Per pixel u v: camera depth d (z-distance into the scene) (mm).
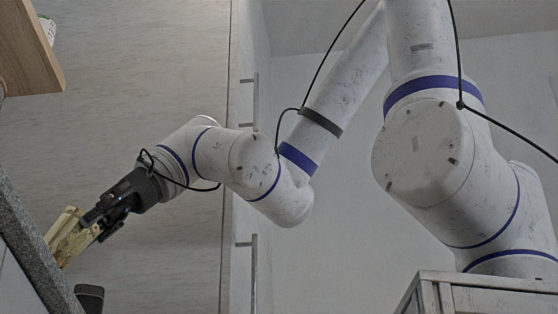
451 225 1303
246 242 1787
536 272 1311
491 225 1316
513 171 1374
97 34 2211
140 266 1734
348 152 2689
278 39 2947
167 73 2086
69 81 2111
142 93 2052
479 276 1157
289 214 1714
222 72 2064
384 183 1291
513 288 1155
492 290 1148
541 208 1410
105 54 2158
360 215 2530
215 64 2085
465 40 2942
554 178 2529
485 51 2896
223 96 2012
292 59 2988
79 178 1905
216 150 1634
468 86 1382
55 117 2037
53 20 2064
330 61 2958
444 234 1331
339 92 1749
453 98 1349
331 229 2511
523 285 1160
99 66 2132
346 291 2373
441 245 2430
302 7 2848
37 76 1982
